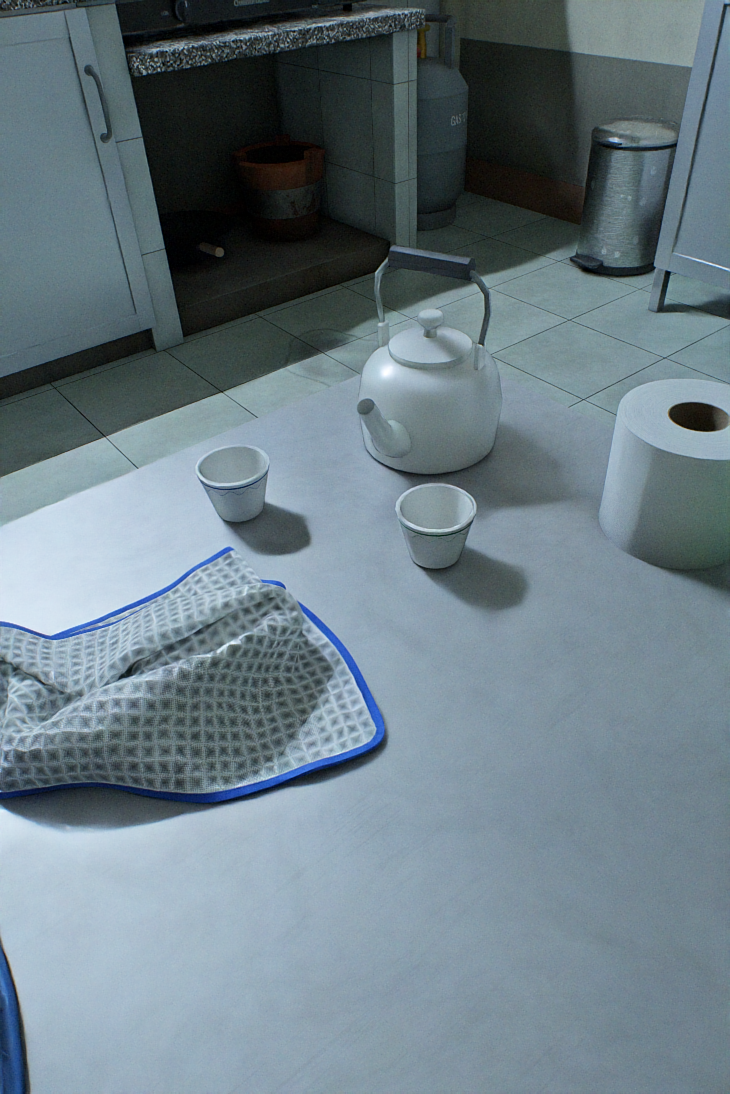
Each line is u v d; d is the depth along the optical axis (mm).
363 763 468
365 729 483
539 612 557
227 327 2169
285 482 692
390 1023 361
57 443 1746
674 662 517
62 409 1861
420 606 567
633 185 2158
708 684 501
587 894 402
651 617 548
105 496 687
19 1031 360
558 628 544
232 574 584
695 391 588
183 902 408
